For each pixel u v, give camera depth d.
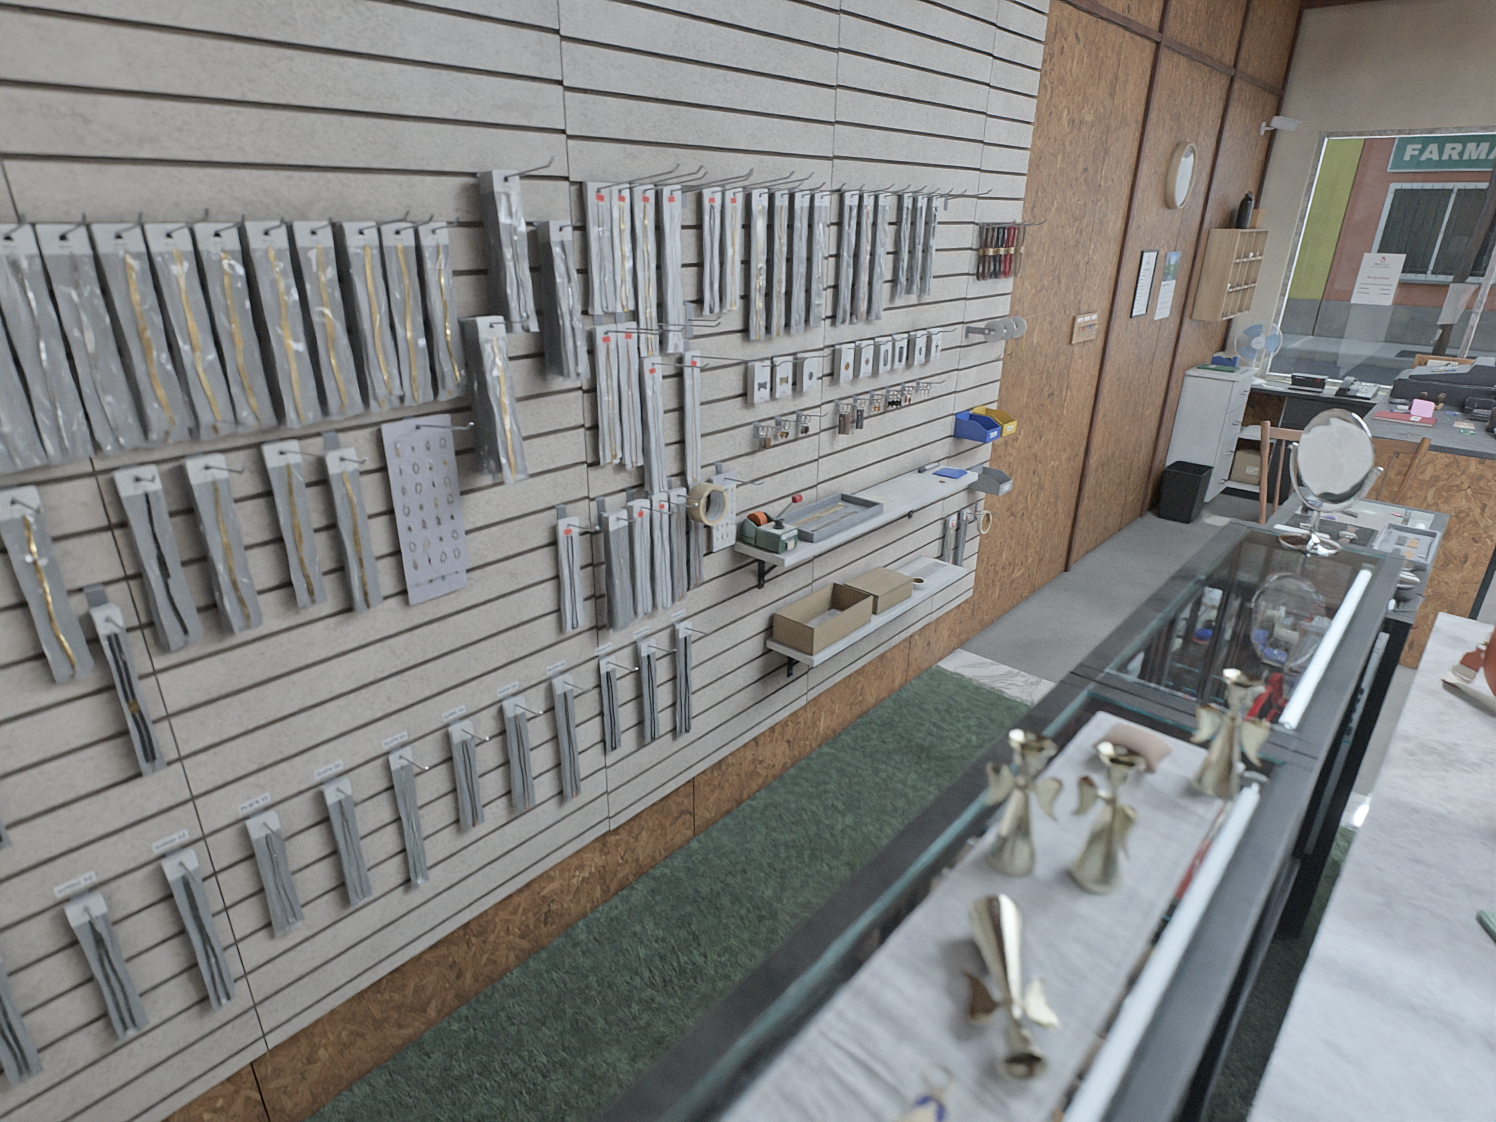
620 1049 1.925
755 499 2.290
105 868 1.311
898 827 2.641
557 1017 2.006
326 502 1.417
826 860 2.503
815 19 1.972
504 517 1.693
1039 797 0.926
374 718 1.595
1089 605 4.151
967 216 2.723
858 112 2.178
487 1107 1.799
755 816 2.671
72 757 1.237
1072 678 1.339
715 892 2.378
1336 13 4.940
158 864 1.370
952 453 3.094
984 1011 0.760
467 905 1.916
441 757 1.736
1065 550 4.467
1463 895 1.280
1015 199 2.959
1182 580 1.702
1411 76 4.806
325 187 1.286
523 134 1.504
